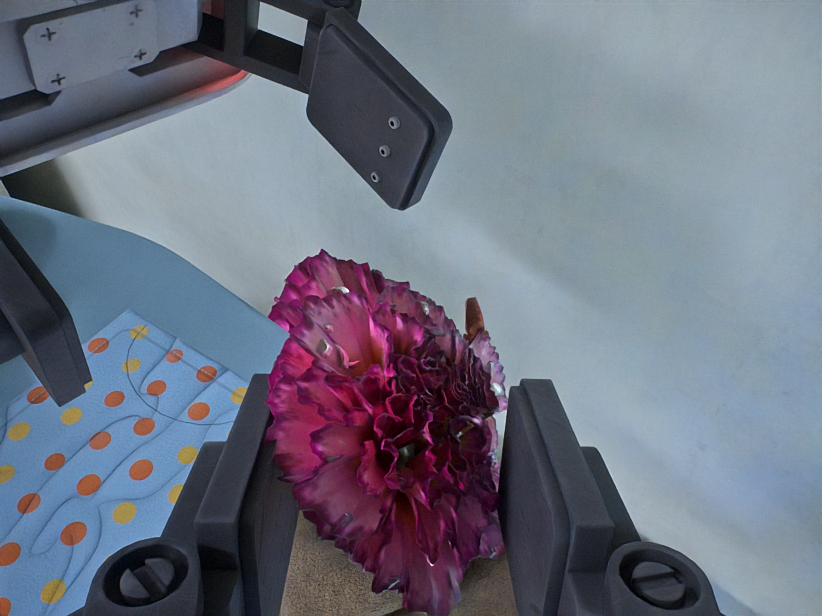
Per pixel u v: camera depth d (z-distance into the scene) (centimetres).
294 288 11.8
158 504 46.5
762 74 30.4
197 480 9.9
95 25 14.1
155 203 96.0
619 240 41.7
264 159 66.5
